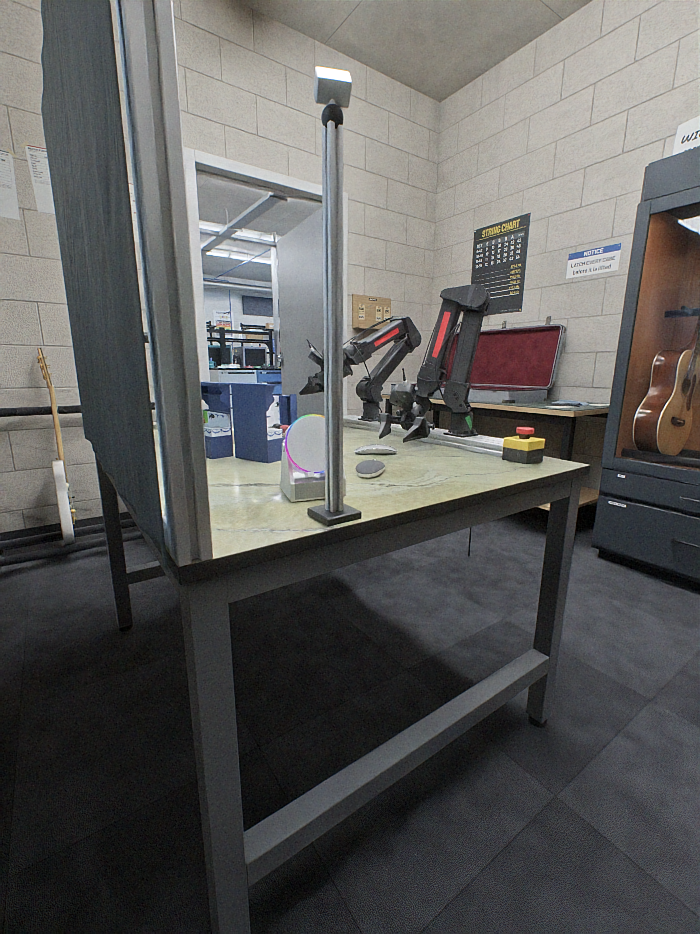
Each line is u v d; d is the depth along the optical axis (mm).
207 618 518
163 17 375
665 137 2146
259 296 10084
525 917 747
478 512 795
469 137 3066
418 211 3310
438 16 2441
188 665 551
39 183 2024
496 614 1666
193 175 2375
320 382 1452
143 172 388
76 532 2252
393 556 2172
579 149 2480
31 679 1306
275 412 1575
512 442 1016
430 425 1150
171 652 1433
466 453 1118
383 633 1543
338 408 597
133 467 568
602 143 2379
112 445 734
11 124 1933
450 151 3215
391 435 1407
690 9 2009
